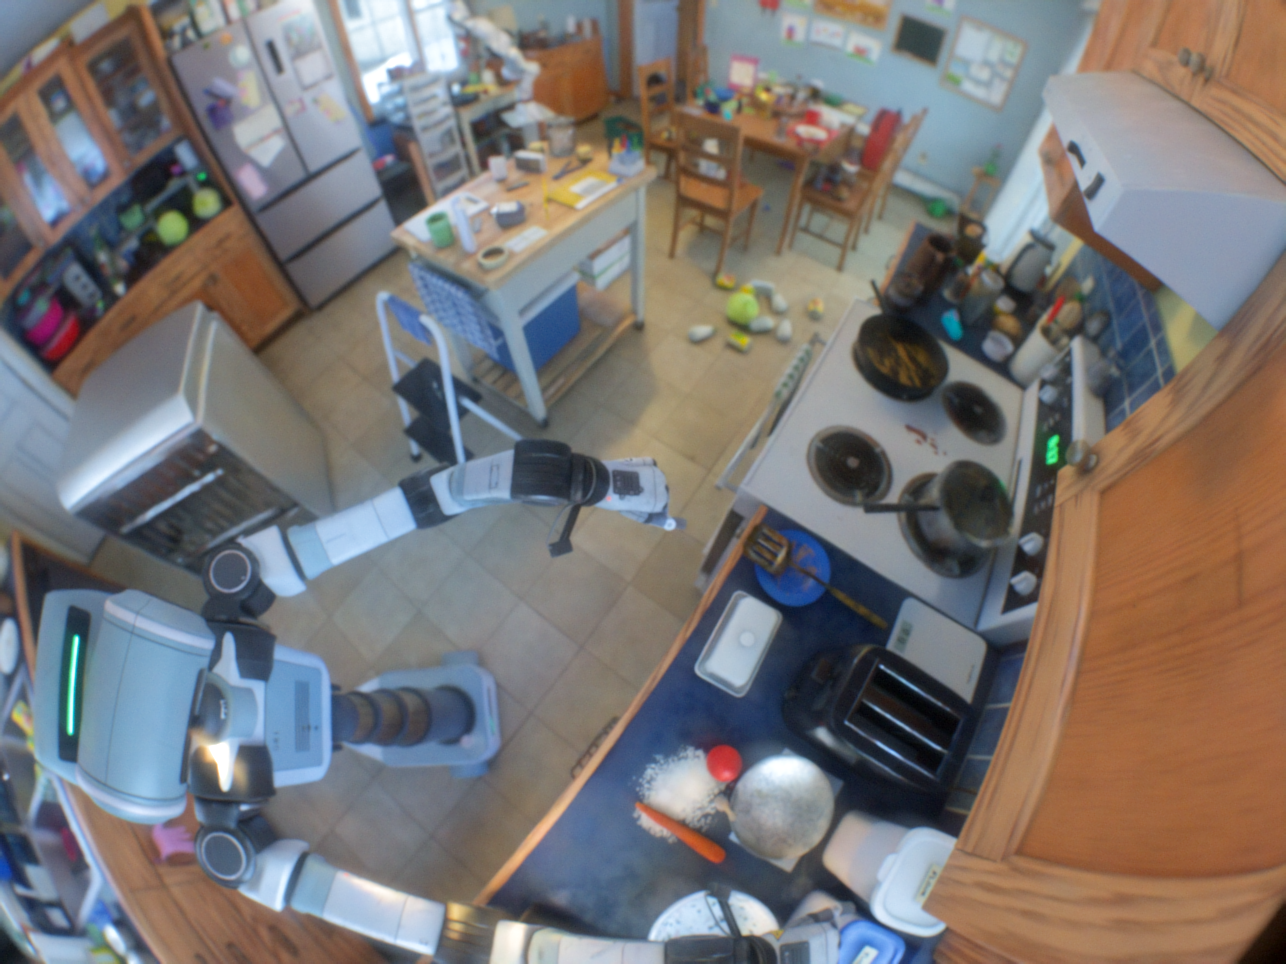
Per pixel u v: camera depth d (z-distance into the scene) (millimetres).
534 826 1256
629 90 4276
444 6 2387
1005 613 665
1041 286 1375
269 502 1484
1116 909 78
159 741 253
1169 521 212
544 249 1388
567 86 3395
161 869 533
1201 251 175
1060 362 875
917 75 2597
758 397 2163
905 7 2232
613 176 1588
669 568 1740
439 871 1147
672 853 574
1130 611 217
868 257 2794
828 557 829
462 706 1228
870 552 831
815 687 605
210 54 1146
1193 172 163
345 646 1556
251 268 2050
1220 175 142
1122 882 90
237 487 1325
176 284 1688
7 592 666
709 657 714
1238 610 117
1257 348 141
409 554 1764
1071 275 1111
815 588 783
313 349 2400
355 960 778
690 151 2068
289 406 1759
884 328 1123
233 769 371
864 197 2227
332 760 1322
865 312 1184
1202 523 175
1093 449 347
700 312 2471
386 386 2229
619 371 2251
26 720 481
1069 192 646
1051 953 91
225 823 329
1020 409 1011
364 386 2234
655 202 3098
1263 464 127
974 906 171
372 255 2650
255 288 2133
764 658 737
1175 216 179
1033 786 208
